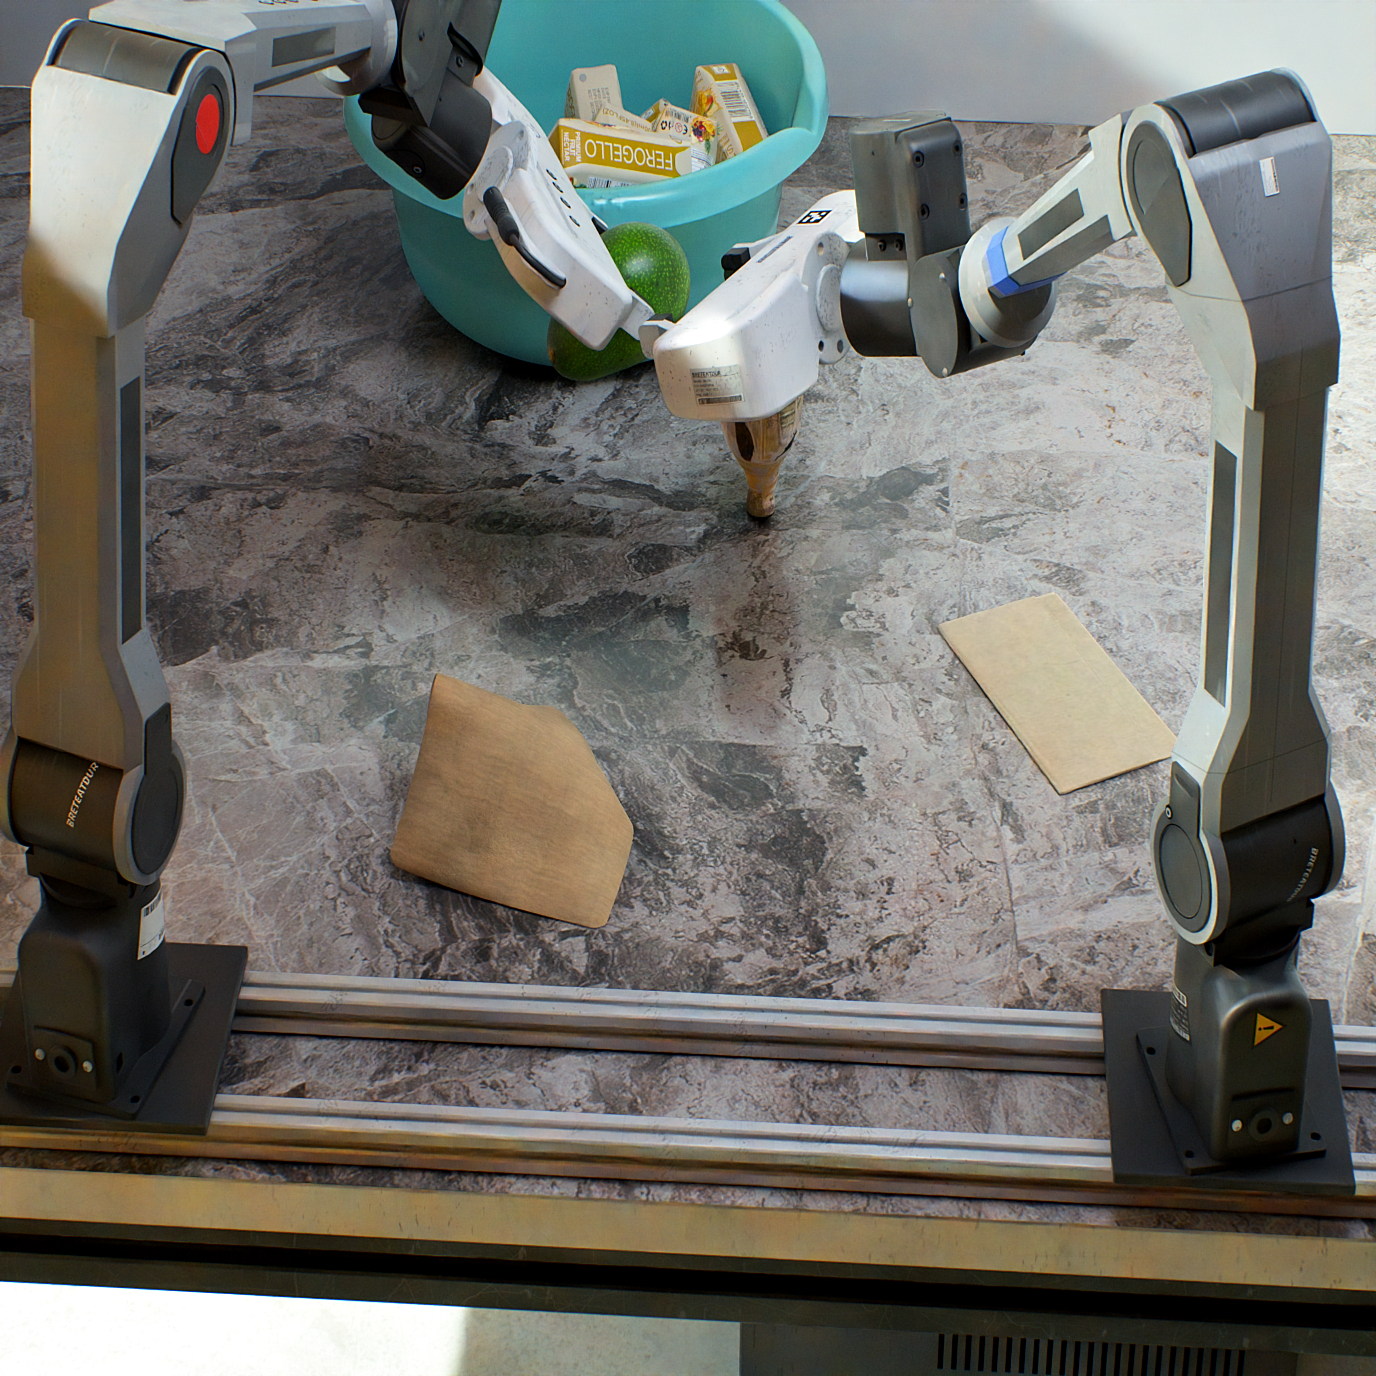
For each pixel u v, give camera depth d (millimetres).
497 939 1829
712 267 2244
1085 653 2035
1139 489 2178
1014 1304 1706
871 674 2019
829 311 1895
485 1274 1721
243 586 2088
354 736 1969
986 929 1837
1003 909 1850
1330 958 1819
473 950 1821
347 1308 2439
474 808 1860
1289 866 1612
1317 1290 1686
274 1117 1687
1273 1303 1705
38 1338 2415
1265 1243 1661
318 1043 1763
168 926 1836
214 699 1997
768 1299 1711
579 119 2181
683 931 1834
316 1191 1685
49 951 1645
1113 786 1936
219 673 2017
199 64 1563
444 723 1869
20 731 1644
